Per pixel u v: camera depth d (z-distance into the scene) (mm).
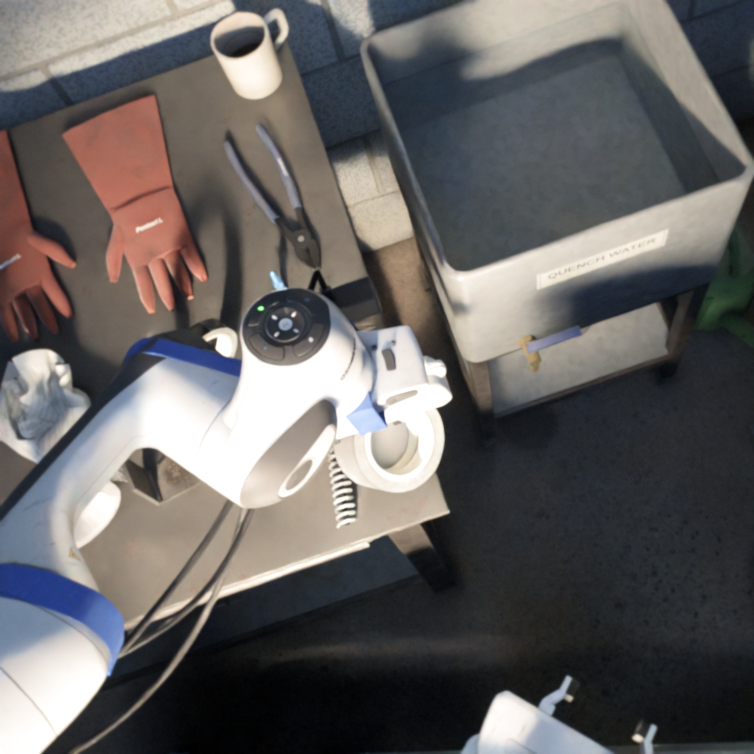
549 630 1944
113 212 1348
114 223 1341
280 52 1415
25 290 1321
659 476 2018
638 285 1531
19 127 1439
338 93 1743
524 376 1985
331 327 733
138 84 1434
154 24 1474
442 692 1933
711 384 2069
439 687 1937
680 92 1475
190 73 1426
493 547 2017
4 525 681
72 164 1401
